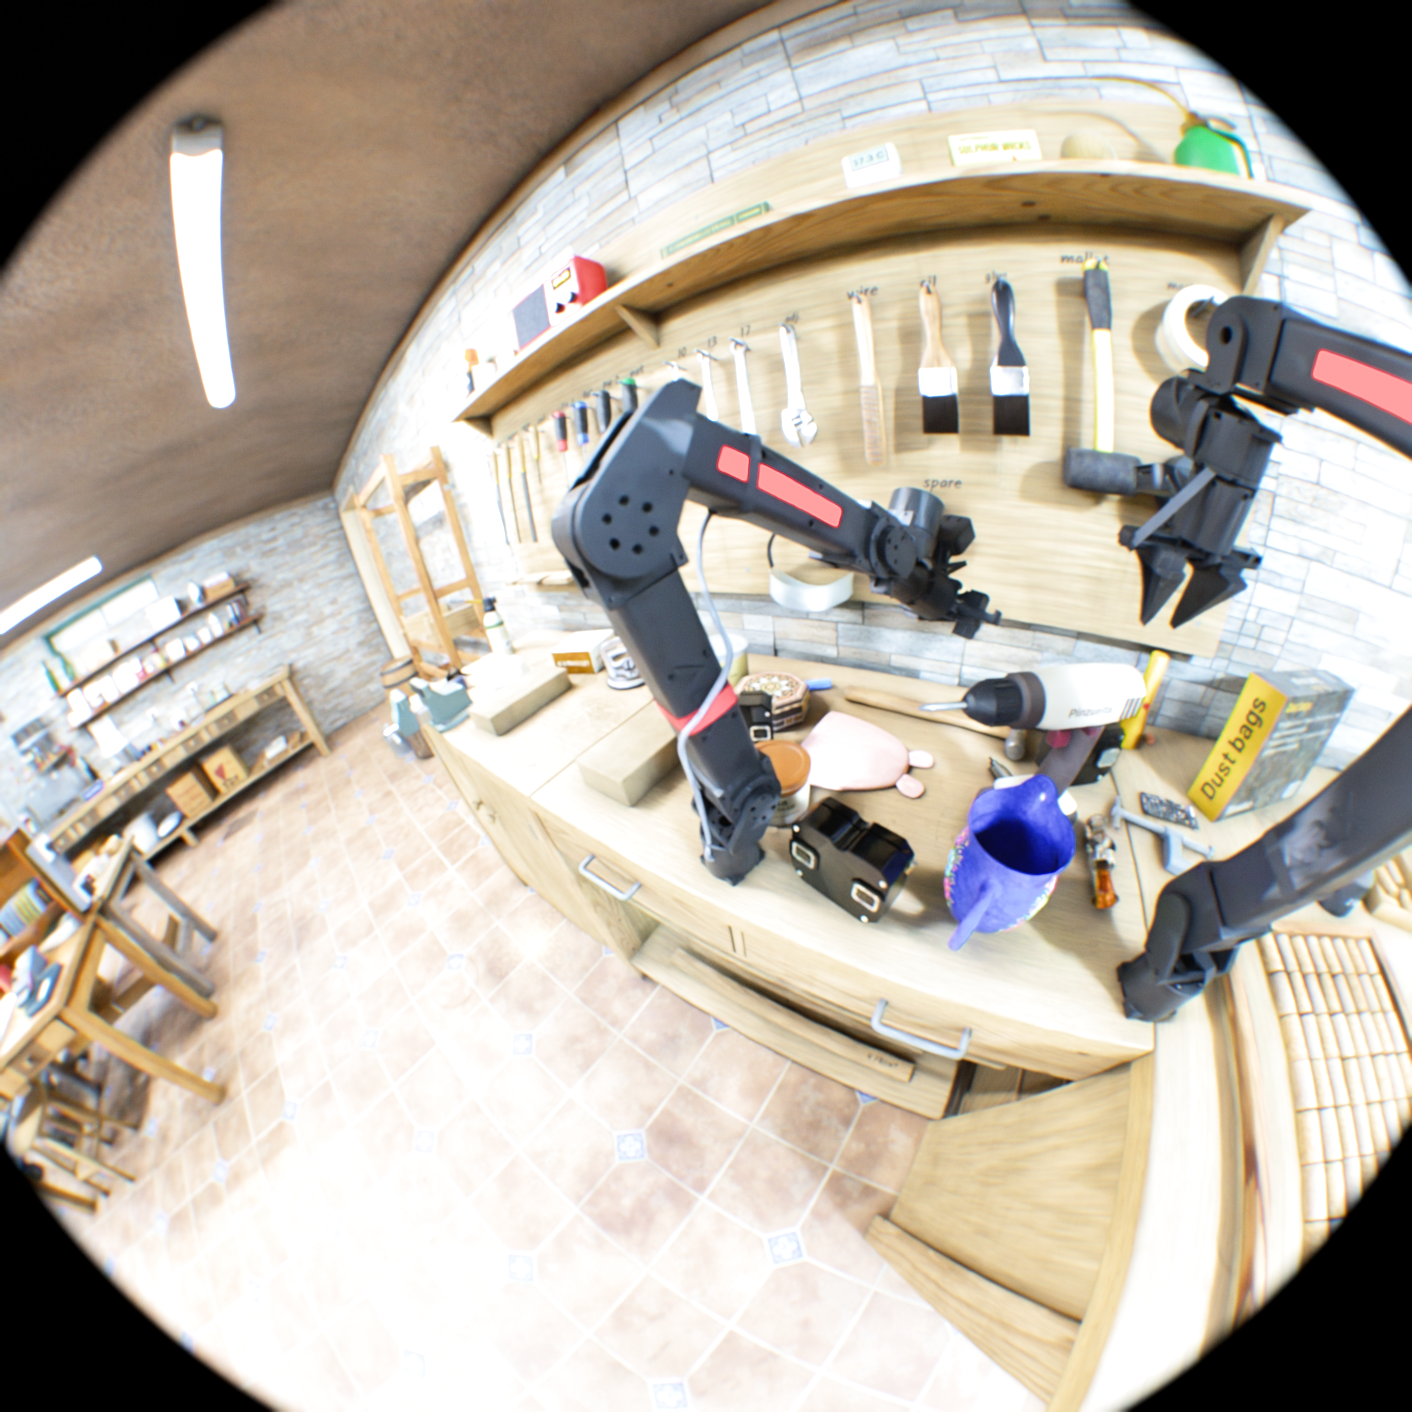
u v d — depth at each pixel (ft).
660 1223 1.509
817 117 0.730
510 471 3.142
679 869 1.387
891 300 1.217
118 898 1.722
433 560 5.715
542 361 2.201
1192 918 0.441
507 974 3.568
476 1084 2.477
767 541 2.340
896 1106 2.052
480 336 2.740
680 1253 1.295
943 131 0.519
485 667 3.686
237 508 5.675
